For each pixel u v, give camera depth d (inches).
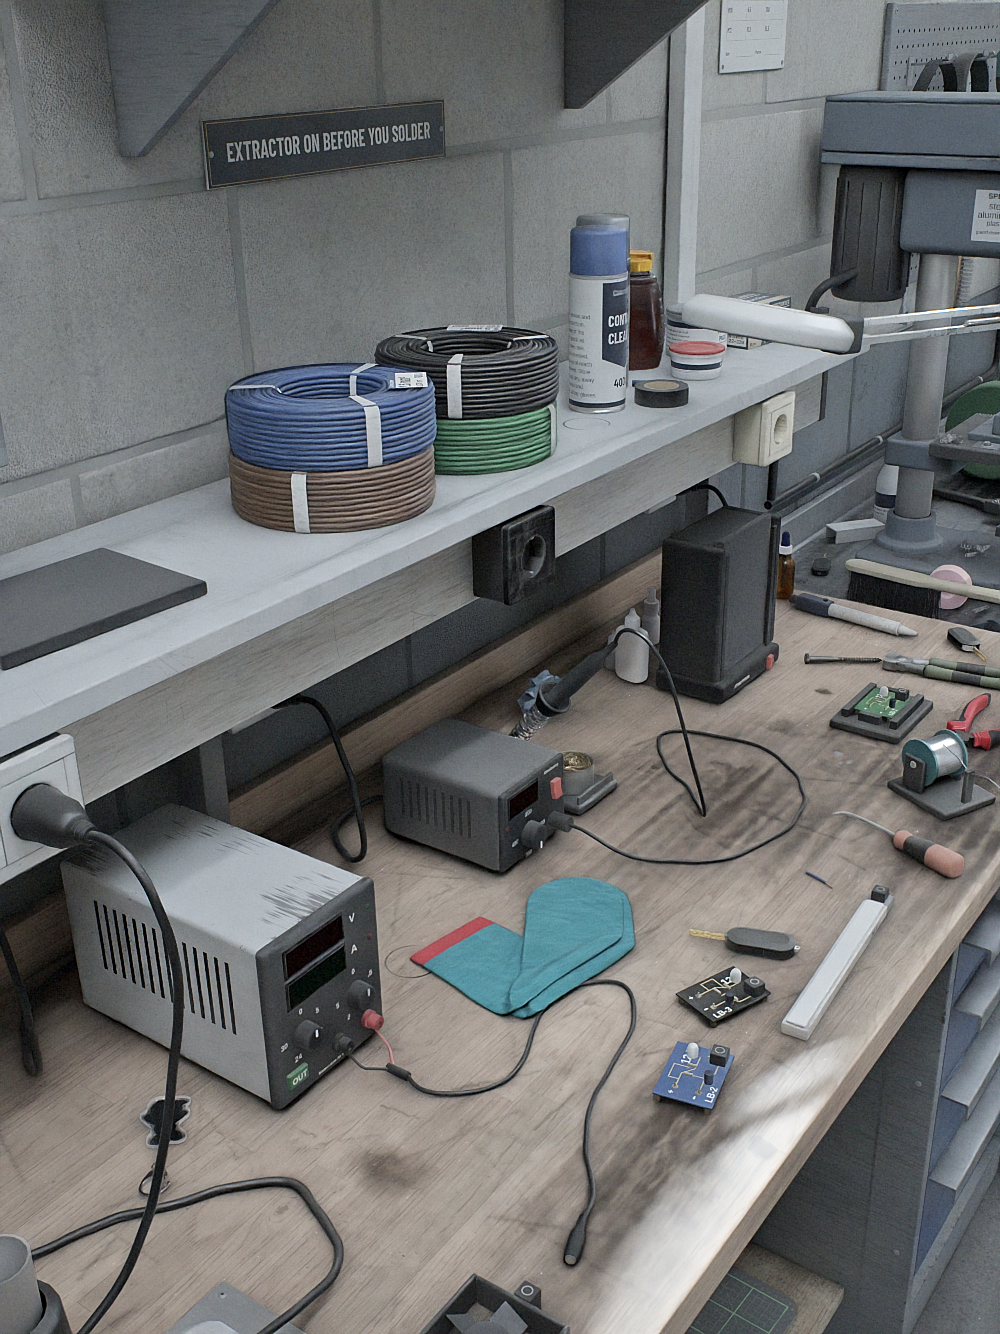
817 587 95.65
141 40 46.33
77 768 38.53
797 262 94.39
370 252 60.14
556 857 59.66
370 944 47.60
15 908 52.56
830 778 65.37
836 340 56.62
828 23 90.10
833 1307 72.32
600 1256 40.44
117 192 49.09
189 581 44.20
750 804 63.36
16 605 42.63
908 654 77.77
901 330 112.86
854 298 93.05
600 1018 50.03
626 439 59.81
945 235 88.10
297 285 57.06
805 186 92.80
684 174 77.52
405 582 51.50
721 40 79.55
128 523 50.93
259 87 53.15
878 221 90.59
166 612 43.17
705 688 72.32
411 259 62.41
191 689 43.87
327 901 45.87
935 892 56.79
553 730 70.27
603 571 82.71
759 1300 72.52
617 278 61.44
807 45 88.44
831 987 50.69
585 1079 47.18
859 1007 50.33
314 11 54.53
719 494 80.29
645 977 52.12
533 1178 43.20
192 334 53.19
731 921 55.23
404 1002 51.05
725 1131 44.87
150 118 47.30
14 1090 47.19
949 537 100.11
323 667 48.81
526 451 55.94
